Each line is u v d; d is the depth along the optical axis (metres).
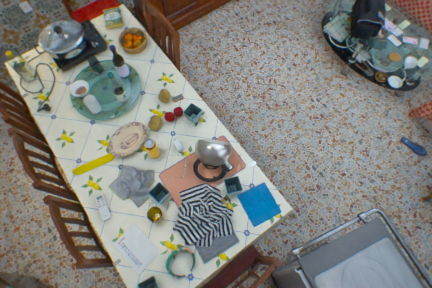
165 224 1.658
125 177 1.753
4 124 2.769
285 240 2.339
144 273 1.558
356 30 2.507
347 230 2.366
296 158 2.612
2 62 2.759
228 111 2.806
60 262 2.287
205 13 3.270
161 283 1.539
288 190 2.499
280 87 2.909
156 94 1.999
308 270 1.457
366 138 2.684
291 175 2.551
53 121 1.922
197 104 1.965
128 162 1.806
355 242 1.507
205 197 1.708
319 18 3.264
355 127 2.729
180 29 3.215
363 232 1.526
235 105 2.832
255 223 1.654
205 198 1.707
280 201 1.704
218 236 1.620
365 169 2.567
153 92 2.005
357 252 1.488
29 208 2.454
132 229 1.647
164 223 1.660
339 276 1.445
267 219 1.662
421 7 2.858
